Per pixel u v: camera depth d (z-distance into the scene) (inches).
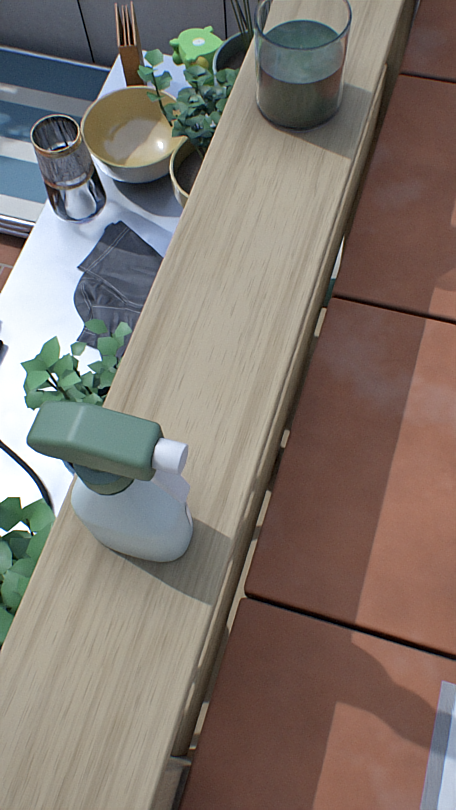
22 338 39.99
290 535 26.57
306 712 24.19
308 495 27.14
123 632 20.56
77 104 86.70
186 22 83.12
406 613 25.30
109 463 14.71
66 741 19.52
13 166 83.34
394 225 31.86
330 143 27.34
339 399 28.65
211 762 23.72
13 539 26.20
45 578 21.27
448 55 35.67
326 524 26.67
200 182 26.88
